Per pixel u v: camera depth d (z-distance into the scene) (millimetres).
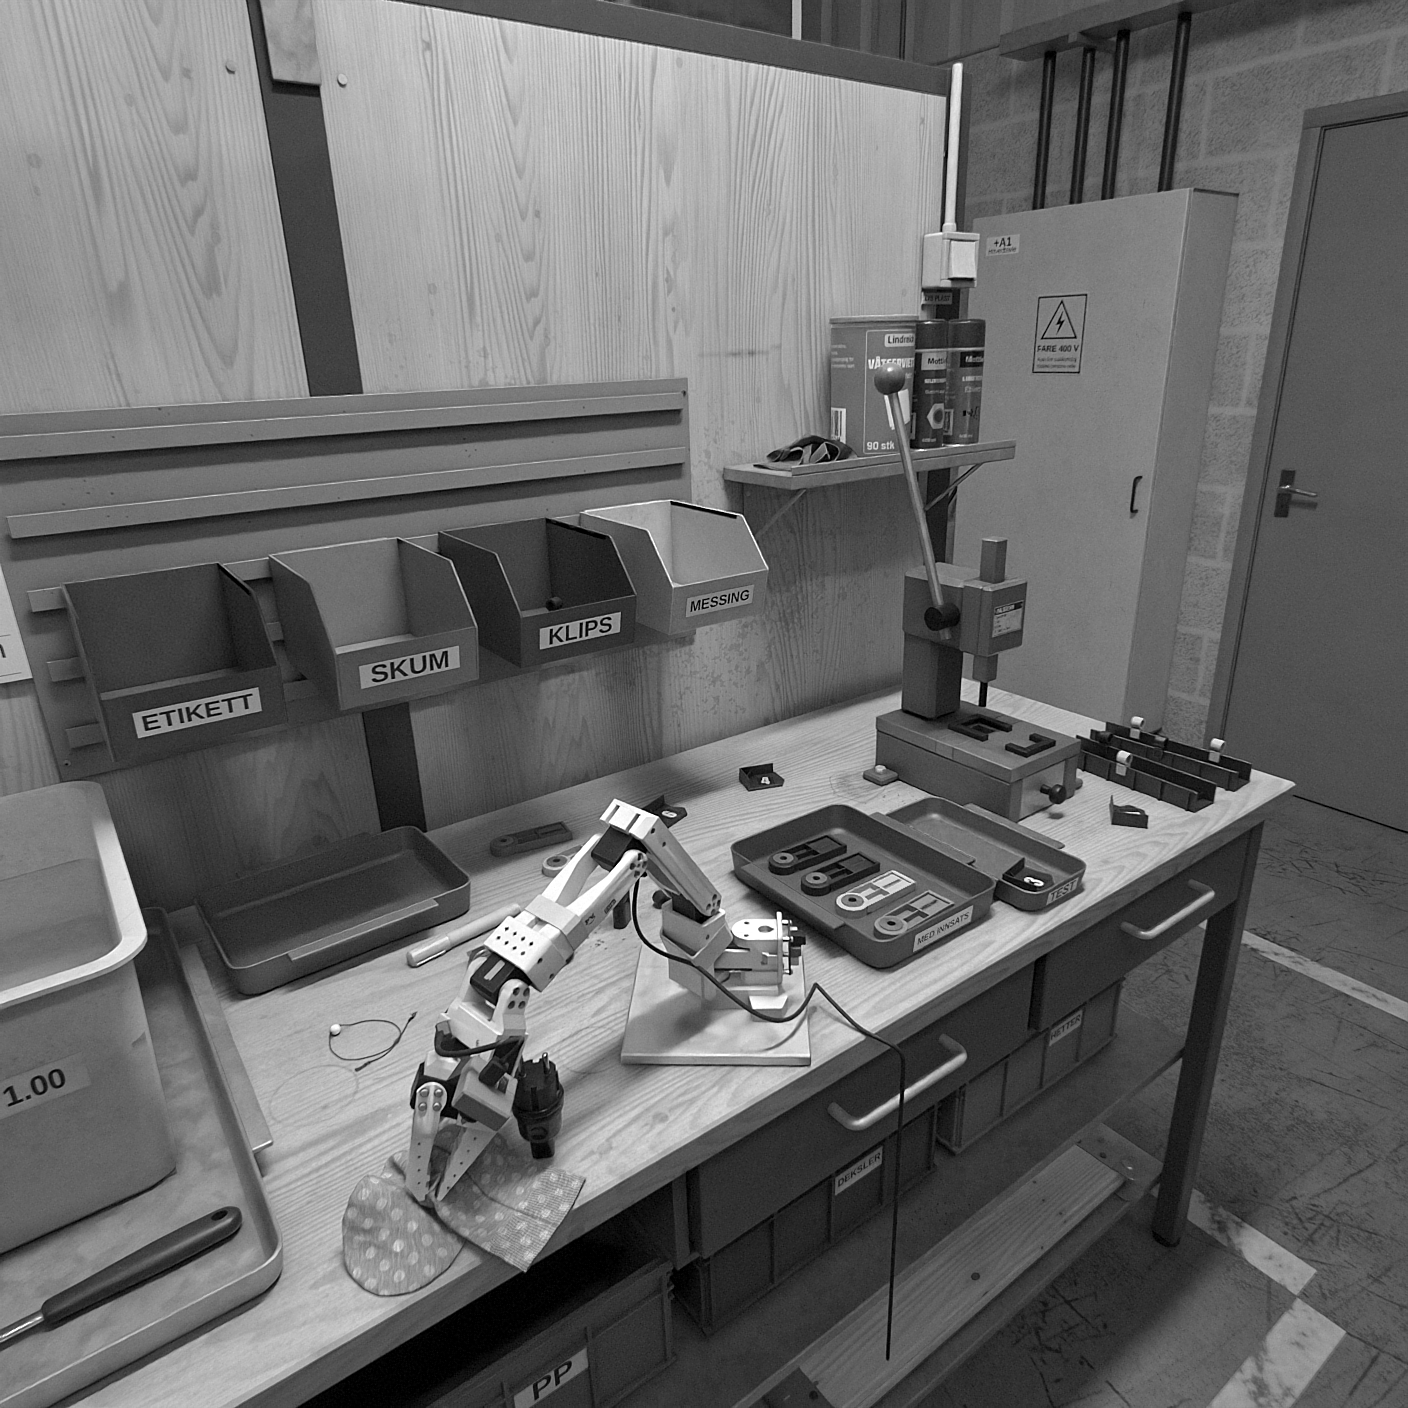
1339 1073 2042
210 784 1124
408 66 1048
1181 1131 1587
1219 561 3268
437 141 1086
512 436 1225
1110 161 3124
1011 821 1201
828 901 1088
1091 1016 1512
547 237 1190
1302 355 2927
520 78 1121
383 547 1152
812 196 1408
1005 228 3316
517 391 1214
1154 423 3048
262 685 905
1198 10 2833
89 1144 694
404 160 1071
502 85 1111
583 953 1015
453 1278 665
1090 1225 1564
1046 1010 1146
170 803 1104
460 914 1085
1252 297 2998
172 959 1012
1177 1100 1579
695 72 1248
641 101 1215
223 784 1133
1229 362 3097
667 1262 1037
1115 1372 1467
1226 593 3274
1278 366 2976
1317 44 2710
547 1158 759
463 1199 712
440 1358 1102
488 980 699
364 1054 877
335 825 1229
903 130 1475
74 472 962
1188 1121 1571
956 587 1267
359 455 1120
